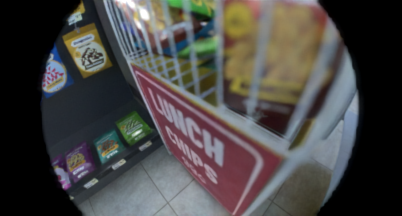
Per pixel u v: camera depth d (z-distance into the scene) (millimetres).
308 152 104
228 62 138
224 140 213
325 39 89
